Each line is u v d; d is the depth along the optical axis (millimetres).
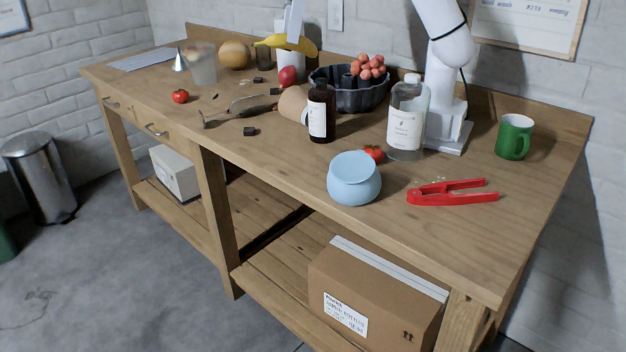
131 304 1622
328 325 1309
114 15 2225
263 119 1160
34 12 1890
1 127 1959
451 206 774
